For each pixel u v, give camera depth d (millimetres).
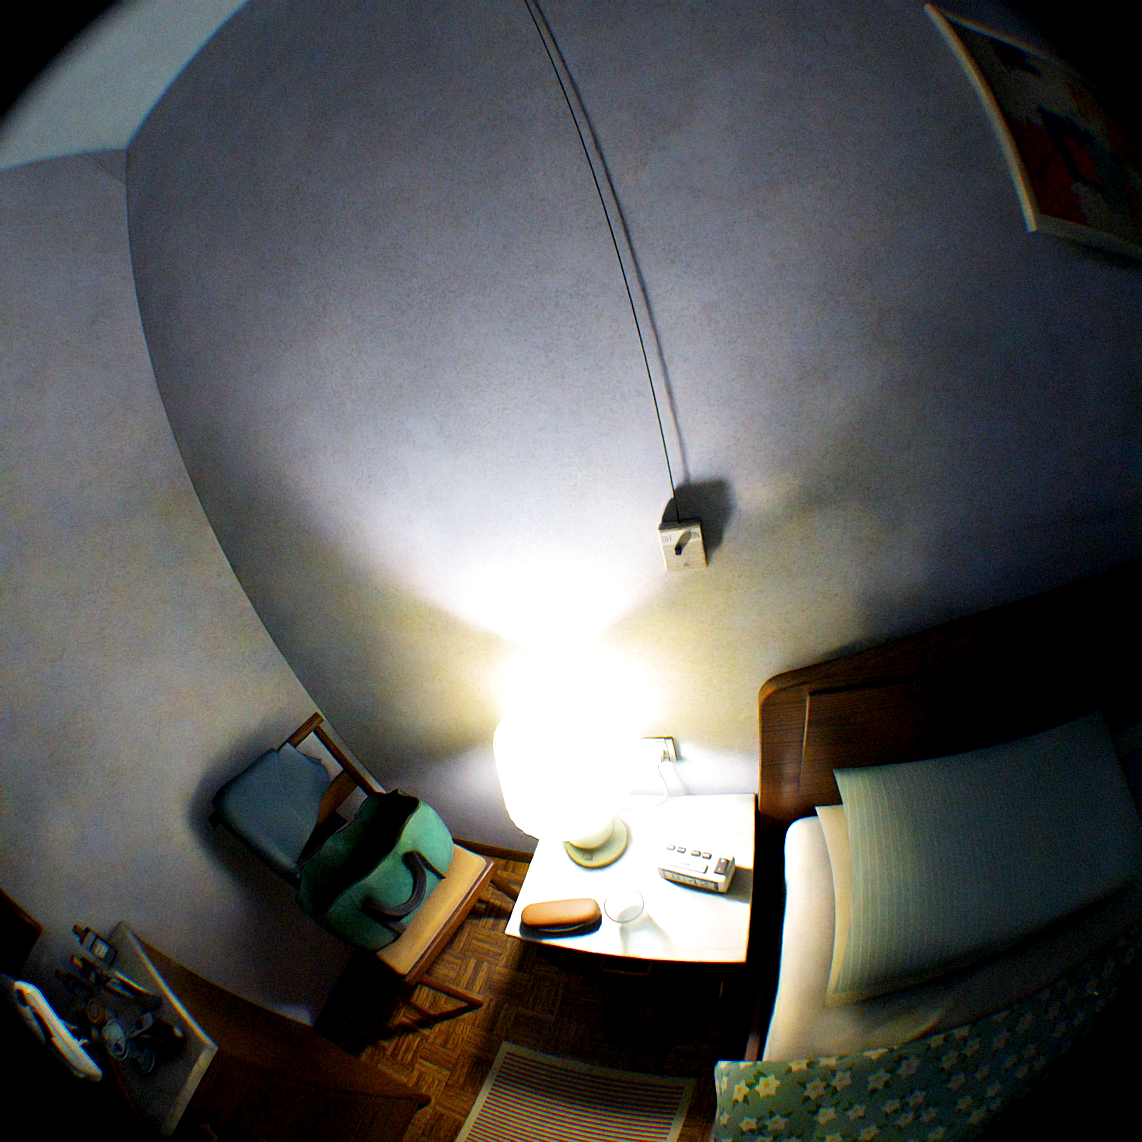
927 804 478
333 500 772
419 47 329
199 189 493
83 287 488
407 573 805
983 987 228
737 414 524
